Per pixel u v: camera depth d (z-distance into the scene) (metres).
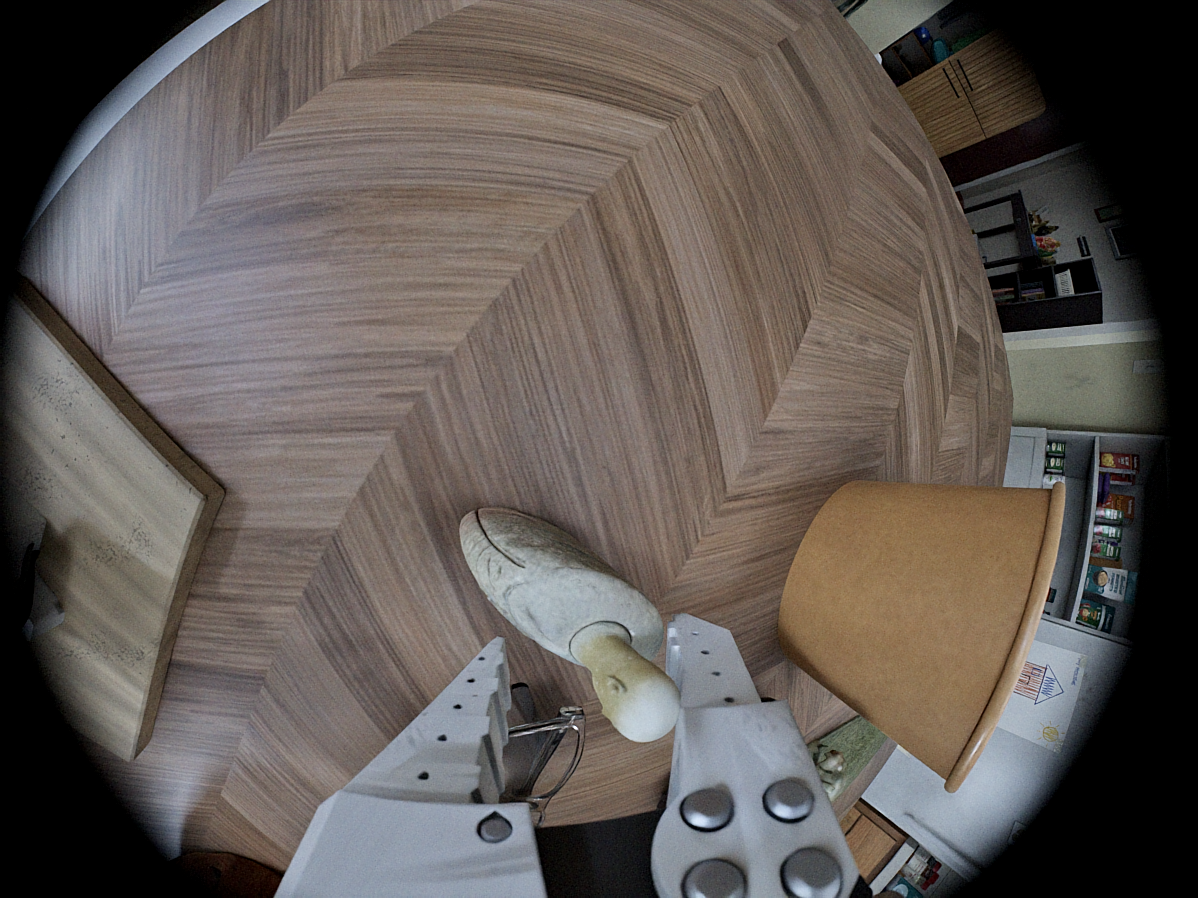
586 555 0.106
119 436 0.067
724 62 0.168
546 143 0.133
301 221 0.102
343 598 0.117
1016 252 1.615
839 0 0.421
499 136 0.126
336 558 0.116
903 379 0.246
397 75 0.106
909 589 0.121
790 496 0.192
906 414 0.250
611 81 0.141
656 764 0.177
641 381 0.155
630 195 0.148
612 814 0.170
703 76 0.161
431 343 0.125
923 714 0.090
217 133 0.079
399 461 0.124
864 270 0.219
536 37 0.125
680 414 0.162
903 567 0.130
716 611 0.179
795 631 0.183
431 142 0.117
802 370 0.191
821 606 0.166
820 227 0.198
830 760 0.120
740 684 0.061
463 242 0.126
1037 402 0.875
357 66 0.098
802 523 0.199
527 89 0.127
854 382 0.213
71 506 0.057
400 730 0.125
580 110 0.137
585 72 0.136
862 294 0.217
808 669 0.177
